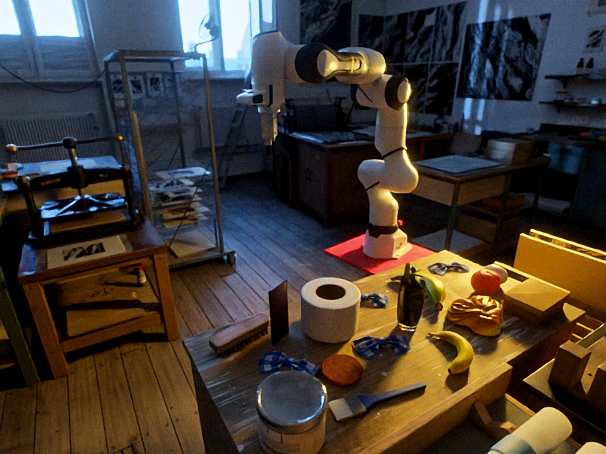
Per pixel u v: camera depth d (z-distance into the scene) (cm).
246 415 74.3
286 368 86.4
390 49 637.4
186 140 531.5
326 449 67.3
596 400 74.1
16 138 432.9
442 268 128.2
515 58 469.1
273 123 100.7
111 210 217.8
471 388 71.2
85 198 219.3
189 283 298.1
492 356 89.3
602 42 392.6
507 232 328.4
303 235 386.3
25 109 436.6
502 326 99.9
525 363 97.3
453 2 523.6
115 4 436.4
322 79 96.7
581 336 139.2
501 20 474.0
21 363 192.4
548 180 464.0
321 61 93.2
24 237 241.6
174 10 469.7
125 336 236.9
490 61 496.6
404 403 76.7
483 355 89.6
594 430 71.4
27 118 432.0
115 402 188.2
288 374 71.2
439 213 444.7
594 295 148.4
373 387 80.8
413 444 64.1
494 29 483.7
